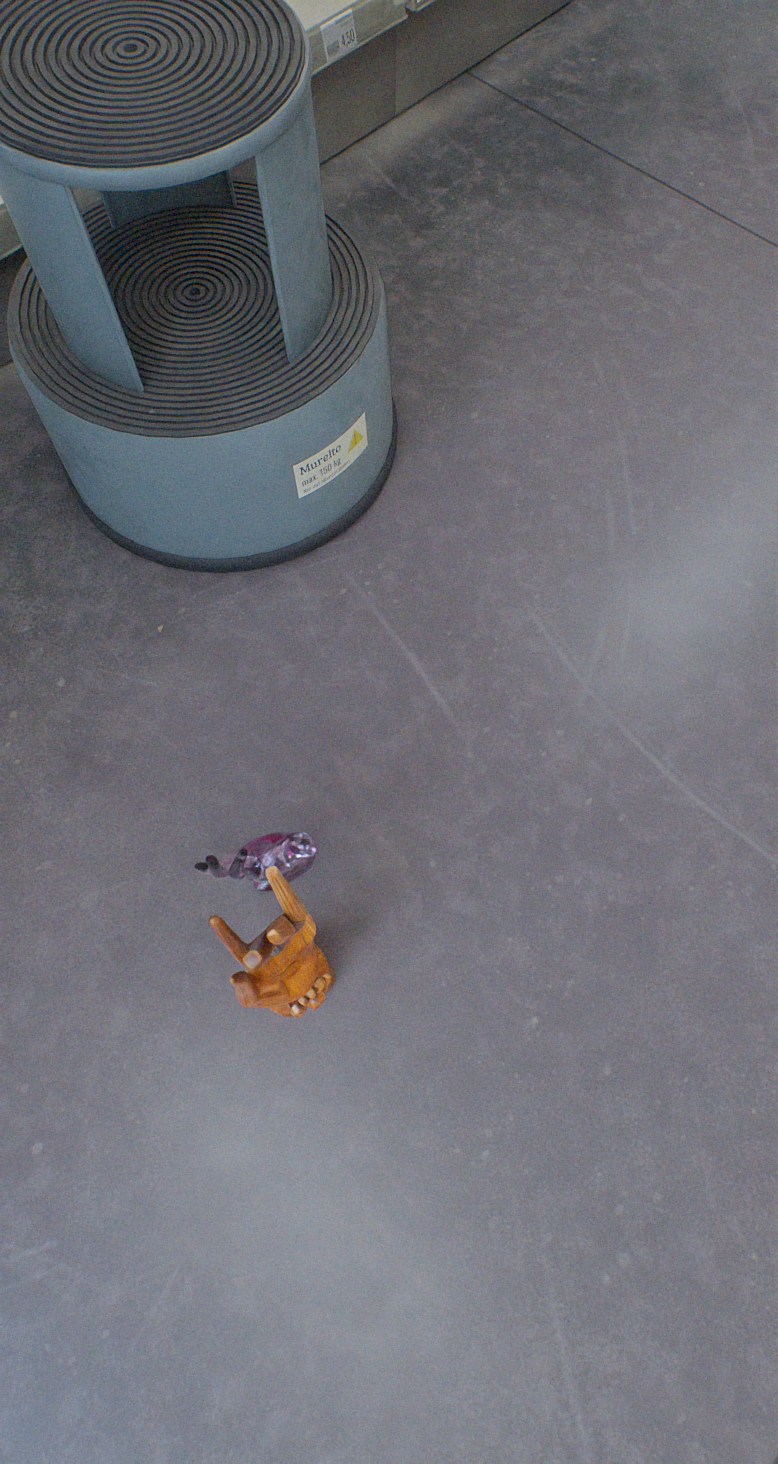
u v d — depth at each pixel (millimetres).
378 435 901
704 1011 739
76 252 633
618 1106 708
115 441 751
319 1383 631
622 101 1283
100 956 760
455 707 863
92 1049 728
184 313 797
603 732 851
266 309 799
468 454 1000
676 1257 663
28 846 803
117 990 748
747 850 800
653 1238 669
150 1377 633
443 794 824
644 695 868
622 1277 658
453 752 842
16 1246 668
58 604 915
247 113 583
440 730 852
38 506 970
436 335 1082
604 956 759
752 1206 678
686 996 745
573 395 1039
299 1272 660
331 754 842
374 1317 648
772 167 1217
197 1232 671
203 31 622
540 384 1047
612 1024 735
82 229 610
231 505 824
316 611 911
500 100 1286
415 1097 711
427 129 1258
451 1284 656
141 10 632
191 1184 685
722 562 936
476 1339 642
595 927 770
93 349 733
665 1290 655
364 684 874
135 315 796
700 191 1197
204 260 828
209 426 739
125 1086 715
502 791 825
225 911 777
